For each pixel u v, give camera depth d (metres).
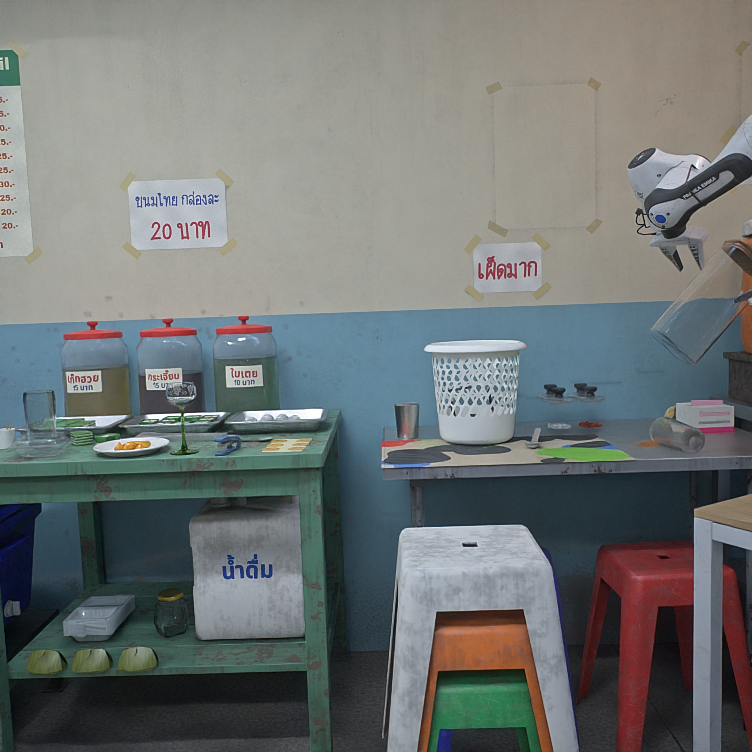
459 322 2.381
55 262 2.380
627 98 2.308
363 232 2.358
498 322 2.379
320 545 1.731
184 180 2.349
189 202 2.355
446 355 1.999
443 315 2.379
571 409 2.402
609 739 1.942
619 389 2.394
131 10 2.304
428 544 1.434
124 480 1.731
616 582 1.896
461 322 2.381
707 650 1.401
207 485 1.730
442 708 1.316
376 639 2.484
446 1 2.289
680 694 2.147
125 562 2.471
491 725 1.314
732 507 1.400
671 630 2.467
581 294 2.367
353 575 2.464
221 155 2.341
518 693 1.315
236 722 2.084
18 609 2.080
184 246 2.368
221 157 2.342
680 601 1.802
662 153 1.675
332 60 2.310
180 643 1.948
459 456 1.885
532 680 1.303
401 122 2.324
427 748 1.316
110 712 2.160
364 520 2.446
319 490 1.719
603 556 1.994
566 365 2.389
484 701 1.315
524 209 2.344
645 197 1.724
